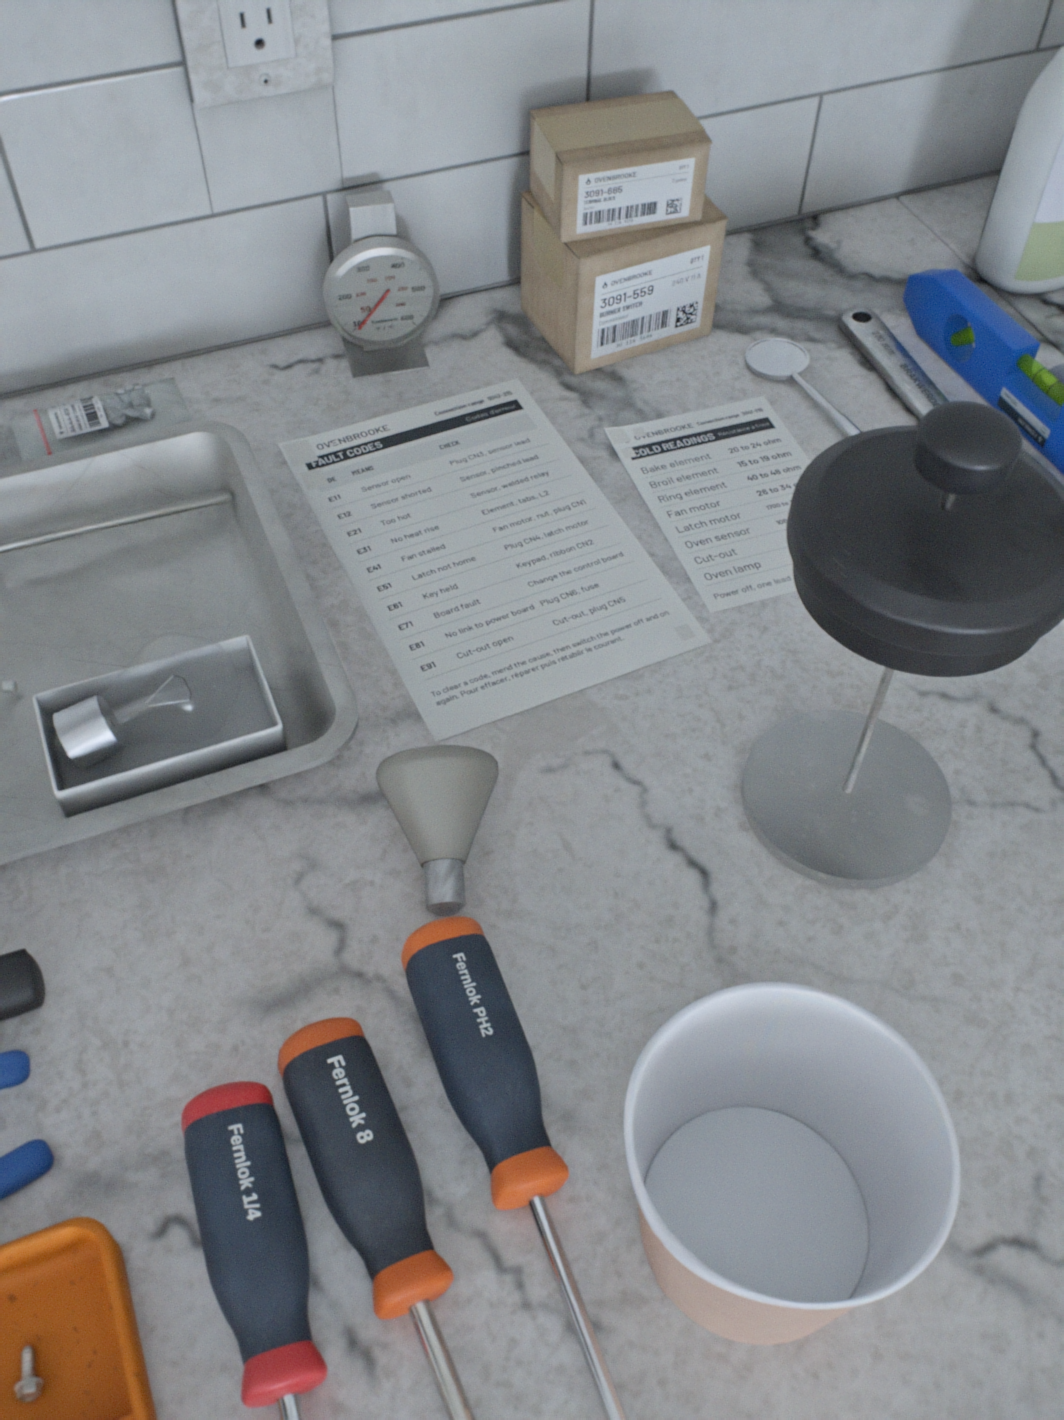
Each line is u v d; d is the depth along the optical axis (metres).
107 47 0.611
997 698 0.599
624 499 0.679
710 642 0.618
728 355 0.755
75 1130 0.469
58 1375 0.416
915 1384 0.421
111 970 0.509
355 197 0.689
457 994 0.470
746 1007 0.423
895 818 0.547
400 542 0.656
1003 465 0.399
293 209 0.706
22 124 0.621
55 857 0.540
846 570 0.417
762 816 0.547
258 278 0.728
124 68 0.620
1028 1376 0.423
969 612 0.406
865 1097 0.432
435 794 0.516
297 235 0.718
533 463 0.694
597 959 0.514
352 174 0.704
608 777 0.569
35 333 0.701
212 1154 0.433
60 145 0.635
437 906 0.513
